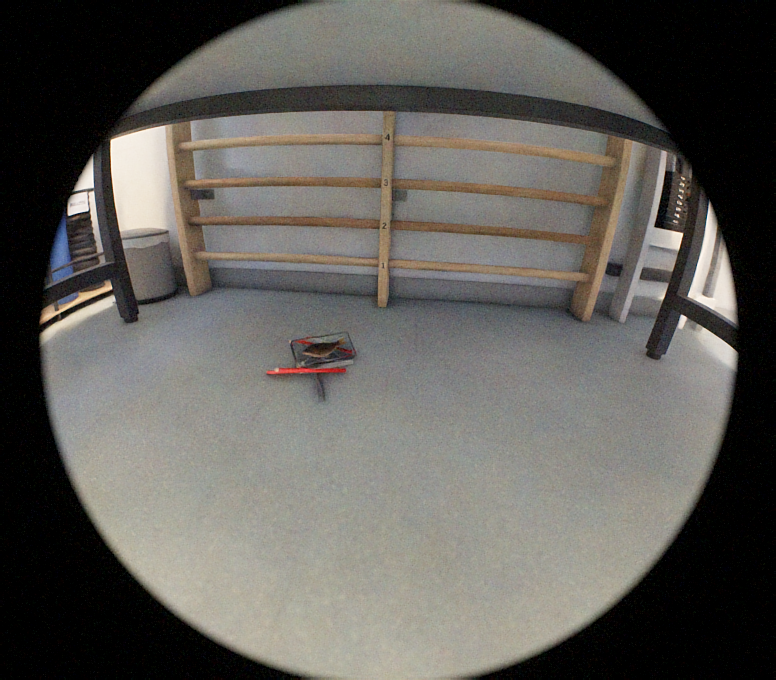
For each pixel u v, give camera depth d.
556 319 1.187
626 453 0.533
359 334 0.979
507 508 0.435
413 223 1.111
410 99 0.662
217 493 0.433
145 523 0.370
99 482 0.413
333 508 0.428
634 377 0.793
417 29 0.391
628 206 1.120
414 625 0.294
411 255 1.287
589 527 0.400
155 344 0.855
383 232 1.099
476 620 0.298
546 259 1.247
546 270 1.148
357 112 1.069
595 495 0.451
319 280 1.354
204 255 1.219
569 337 1.029
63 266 0.973
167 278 1.207
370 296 1.352
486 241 1.238
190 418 0.580
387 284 1.205
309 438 0.554
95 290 1.197
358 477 0.481
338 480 0.474
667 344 0.871
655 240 1.044
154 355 0.796
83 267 1.138
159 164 1.185
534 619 0.293
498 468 0.506
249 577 0.329
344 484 0.467
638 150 1.022
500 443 0.561
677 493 0.436
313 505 0.430
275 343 0.896
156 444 0.508
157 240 1.121
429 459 0.521
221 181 1.088
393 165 1.071
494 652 0.263
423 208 1.203
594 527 0.399
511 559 0.364
